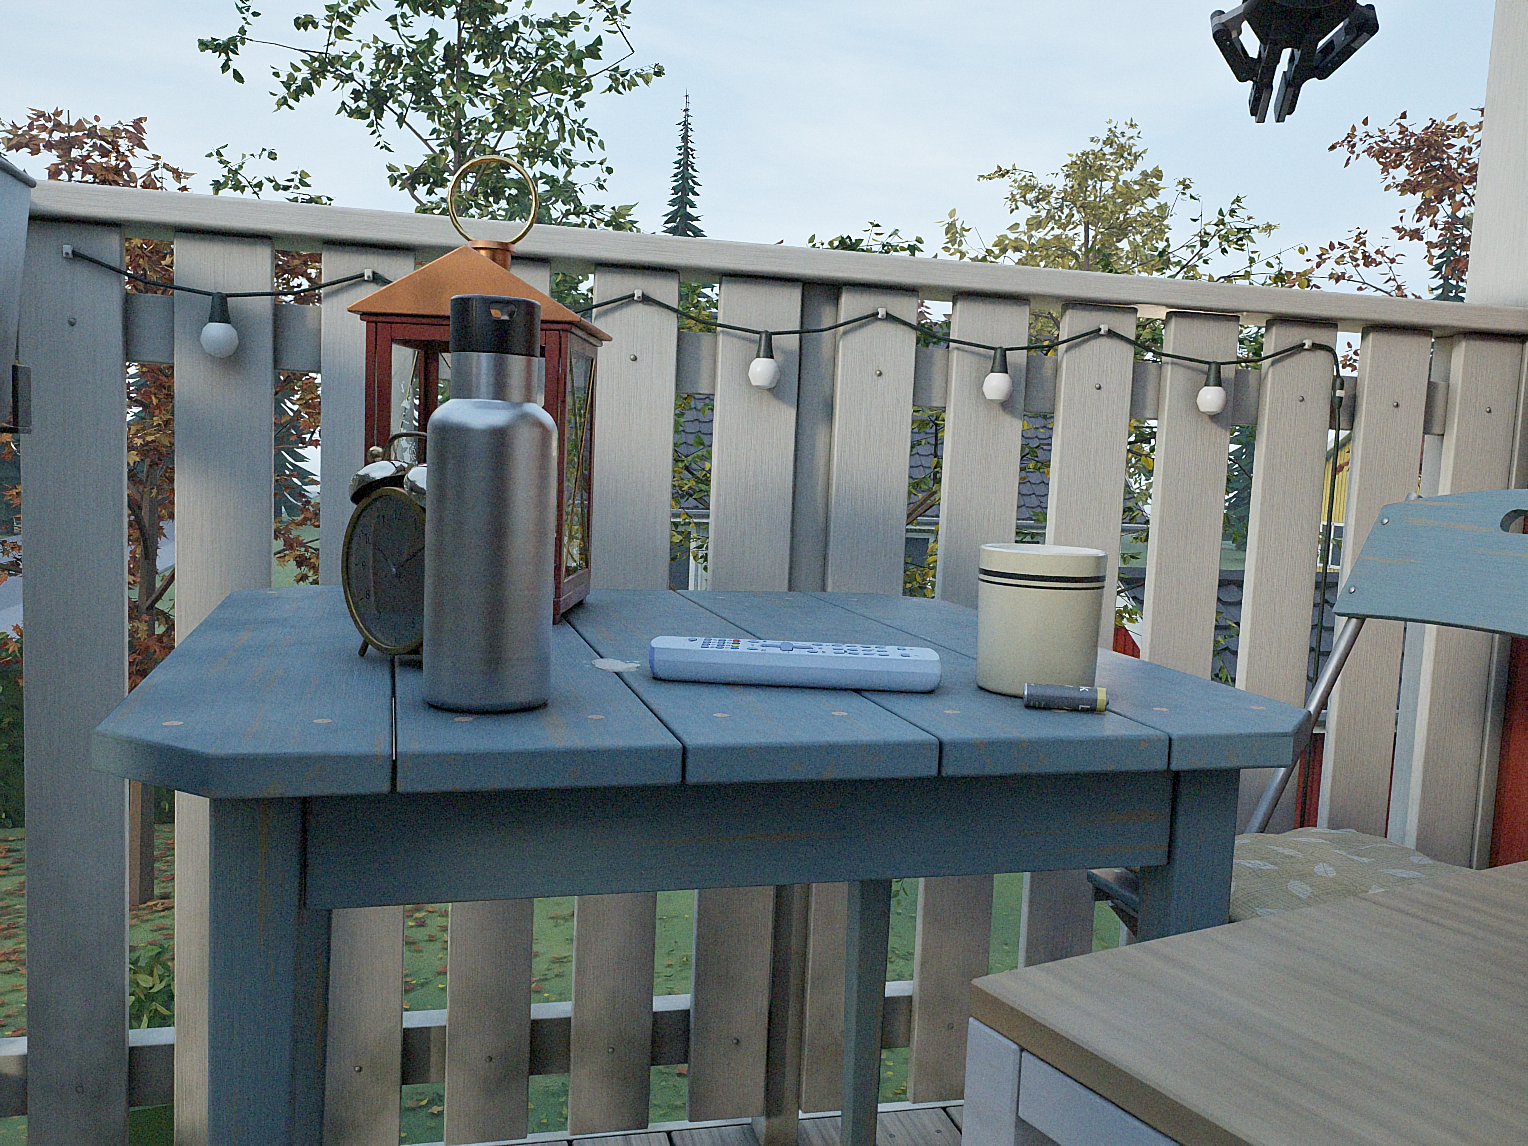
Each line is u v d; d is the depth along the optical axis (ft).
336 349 4.575
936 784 2.510
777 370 4.849
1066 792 2.592
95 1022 4.623
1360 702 5.782
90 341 4.383
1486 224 6.006
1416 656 6.083
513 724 2.249
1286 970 1.827
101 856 4.568
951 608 4.298
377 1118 4.907
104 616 4.485
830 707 2.527
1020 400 5.229
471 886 2.280
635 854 2.357
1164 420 5.404
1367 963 1.868
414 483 2.661
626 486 4.877
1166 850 2.672
